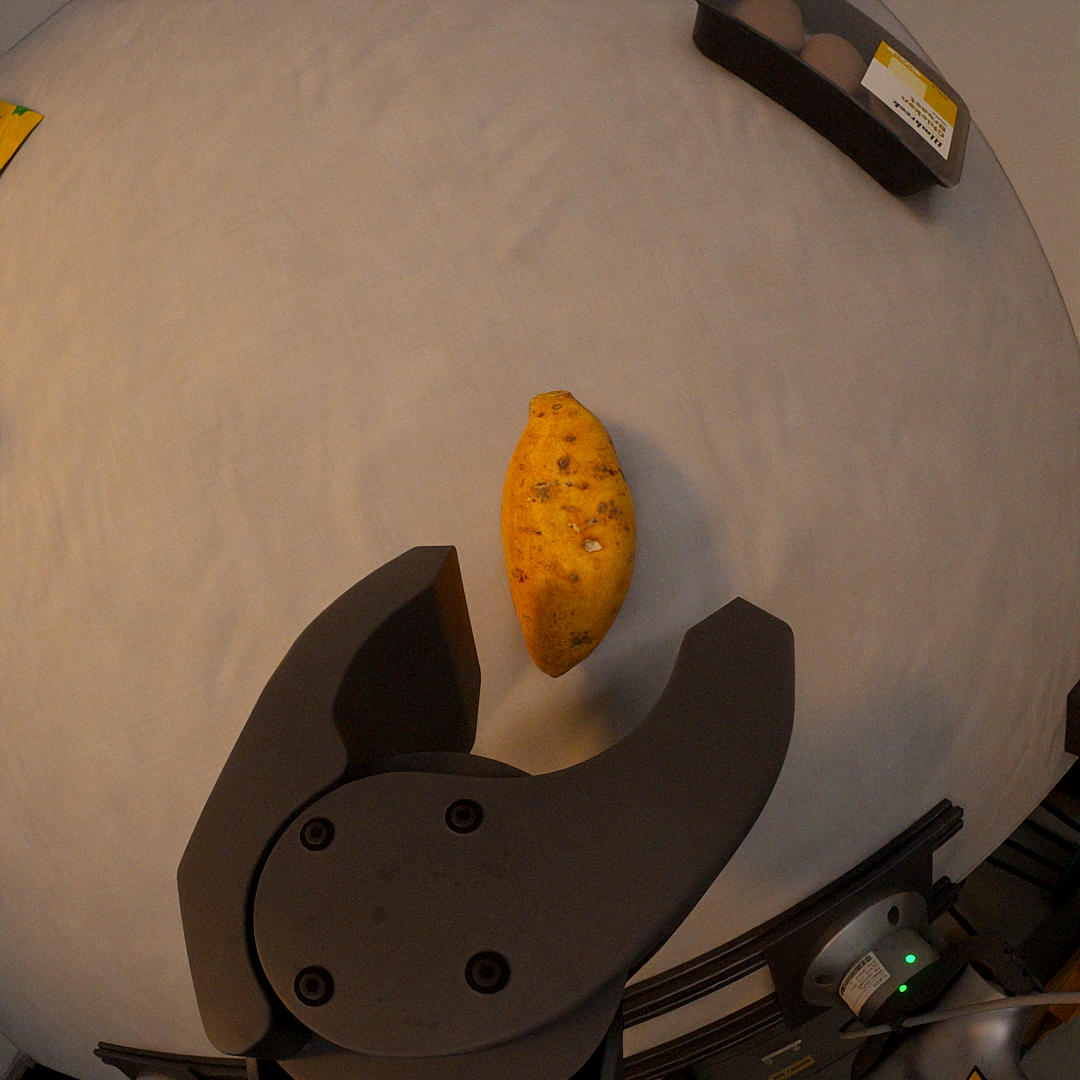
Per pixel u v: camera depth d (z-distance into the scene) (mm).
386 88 197
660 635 228
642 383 222
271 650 206
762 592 234
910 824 261
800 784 244
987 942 151
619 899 54
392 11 192
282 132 191
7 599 182
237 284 195
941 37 214
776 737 75
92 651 192
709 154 221
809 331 232
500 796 67
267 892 53
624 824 63
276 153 192
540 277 214
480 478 215
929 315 243
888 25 237
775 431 231
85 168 172
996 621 261
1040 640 271
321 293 201
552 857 59
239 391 198
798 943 224
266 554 204
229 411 198
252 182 192
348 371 205
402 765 85
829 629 241
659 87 215
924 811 262
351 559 209
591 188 214
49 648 188
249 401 199
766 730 76
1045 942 721
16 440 179
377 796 67
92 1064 183
